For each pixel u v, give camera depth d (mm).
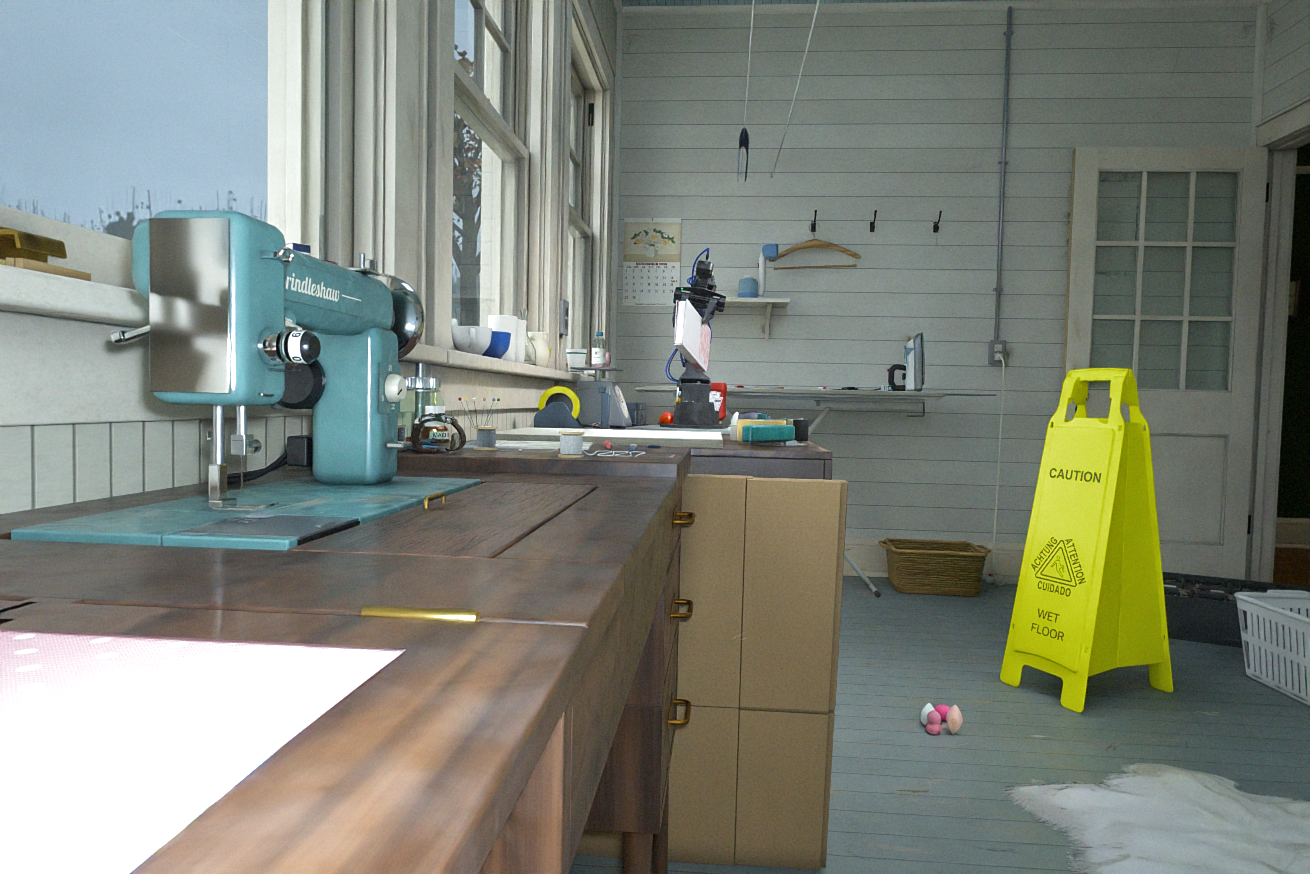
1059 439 2372
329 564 431
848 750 1902
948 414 3806
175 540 484
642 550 550
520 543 505
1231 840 1480
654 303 3885
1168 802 1630
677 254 3868
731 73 3820
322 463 770
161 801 177
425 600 360
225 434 912
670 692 1133
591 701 420
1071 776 1794
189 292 506
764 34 3800
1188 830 1521
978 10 3717
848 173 3796
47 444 673
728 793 1391
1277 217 3591
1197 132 3667
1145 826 1530
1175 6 3642
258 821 172
